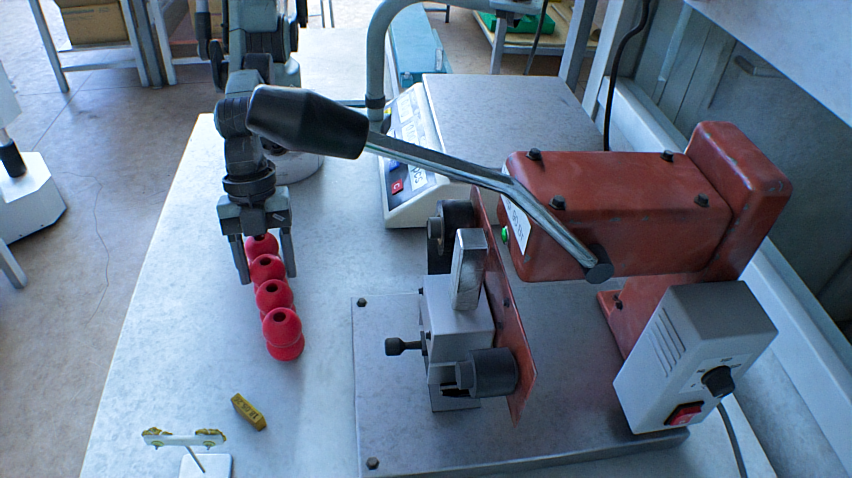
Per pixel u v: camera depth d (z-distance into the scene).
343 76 1.131
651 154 0.424
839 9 0.349
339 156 0.261
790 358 0.509
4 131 1.666
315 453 0.491
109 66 2.596
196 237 0.690
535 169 0.391
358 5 3.831
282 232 0.567
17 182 1.761
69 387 1.390
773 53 0.423
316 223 0.730
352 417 0.523
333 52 1.222
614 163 0.408
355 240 0.712
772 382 0.545
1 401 1.325
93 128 2.381
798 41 0.393
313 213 0.745
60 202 1.881
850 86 0.349
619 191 0.380
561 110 0.813
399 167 0.756
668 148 0.731
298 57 1.191
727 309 0.399
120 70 2.850
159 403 0.510
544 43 2.953
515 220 0.393
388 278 0.666
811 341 0.486
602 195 0.375
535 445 0.487
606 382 0.545
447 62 1.254
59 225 1.871
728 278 0.423
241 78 0.535
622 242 0.377
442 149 0.704
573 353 0.570
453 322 0.449
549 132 0.758
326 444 0.499
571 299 0.628
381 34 0.672
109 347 1.506
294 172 0.777
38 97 2.585
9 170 1.739
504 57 3.295
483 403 0.517
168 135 2.369
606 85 0.889
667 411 0.451
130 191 2.051
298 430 0.507
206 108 2.570
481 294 0.475
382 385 0.522
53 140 2.288
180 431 0.491
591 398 0.529
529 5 0.567
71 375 1.419
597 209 0.362
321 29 1.328
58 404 1.347
